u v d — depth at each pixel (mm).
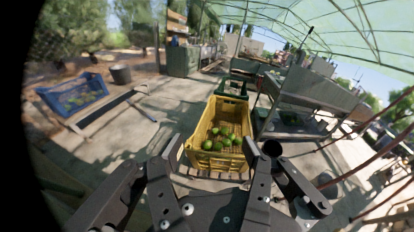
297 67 664
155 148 685
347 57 3598
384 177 791
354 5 1198
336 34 2777
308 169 1005
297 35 5449
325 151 1357
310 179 879
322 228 405
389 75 1789
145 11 1814
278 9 3381
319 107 1073
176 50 1751
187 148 338
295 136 1255
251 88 2621
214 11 3835
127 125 683
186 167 465
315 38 4279
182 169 444
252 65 2761
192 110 1364
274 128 1293
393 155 1317
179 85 1848
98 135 395
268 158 76
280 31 6449
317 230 396
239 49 7851
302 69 676
